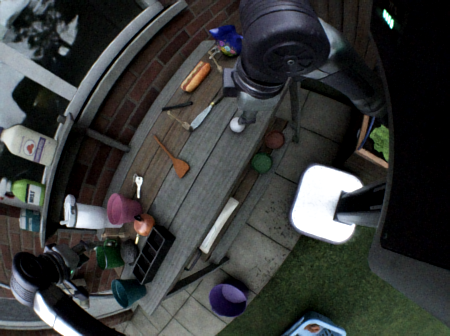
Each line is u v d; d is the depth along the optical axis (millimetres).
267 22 73
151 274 429
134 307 1399
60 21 567
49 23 472
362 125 614
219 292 1089
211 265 957
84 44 978
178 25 564
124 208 453
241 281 1092
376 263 60
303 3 65
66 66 953
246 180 1066
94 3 702
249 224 1200
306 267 940
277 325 857
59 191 448
